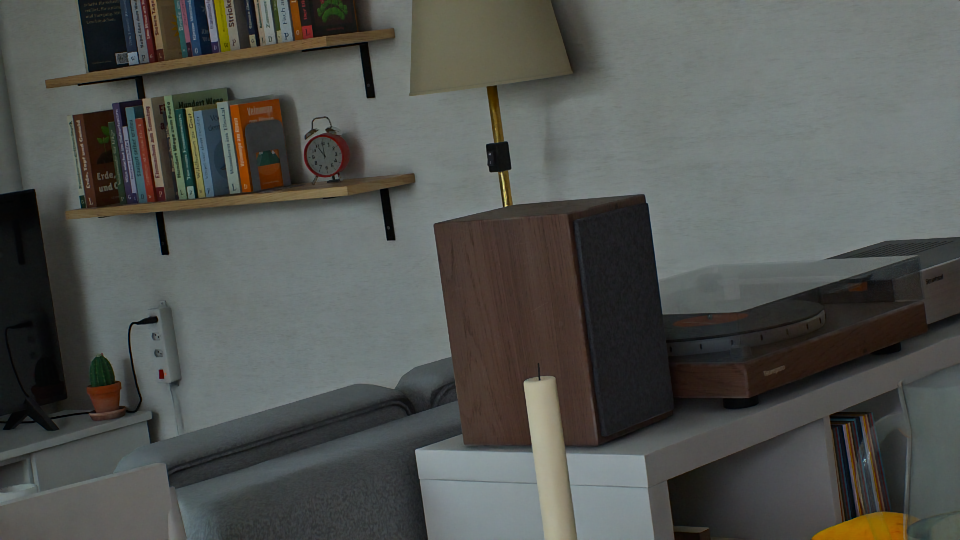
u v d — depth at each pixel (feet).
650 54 14.609
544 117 15.300
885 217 13.627
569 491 4.598
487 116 15.645
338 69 16.545
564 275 8.355
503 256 8.517
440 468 8.840
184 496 8.435
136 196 17.360
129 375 18.801
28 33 18.943
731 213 14.390
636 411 8.562
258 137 16.546
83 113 17.642
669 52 14.504
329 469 8.711
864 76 13.560
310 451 9.023
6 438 18.057
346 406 9.367
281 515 8.444
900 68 13.384
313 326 17.190
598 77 14.929
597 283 8.391
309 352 17.269
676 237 14.718
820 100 13.798
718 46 14.239
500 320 8.577
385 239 16.515
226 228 17.671
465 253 8.628
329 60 16.592
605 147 14.989
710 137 14.400
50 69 18.824
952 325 10.238
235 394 17.934
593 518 8.348
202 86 17.581
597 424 8.392
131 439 18.399
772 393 9.078
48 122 18.962
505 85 15.486
